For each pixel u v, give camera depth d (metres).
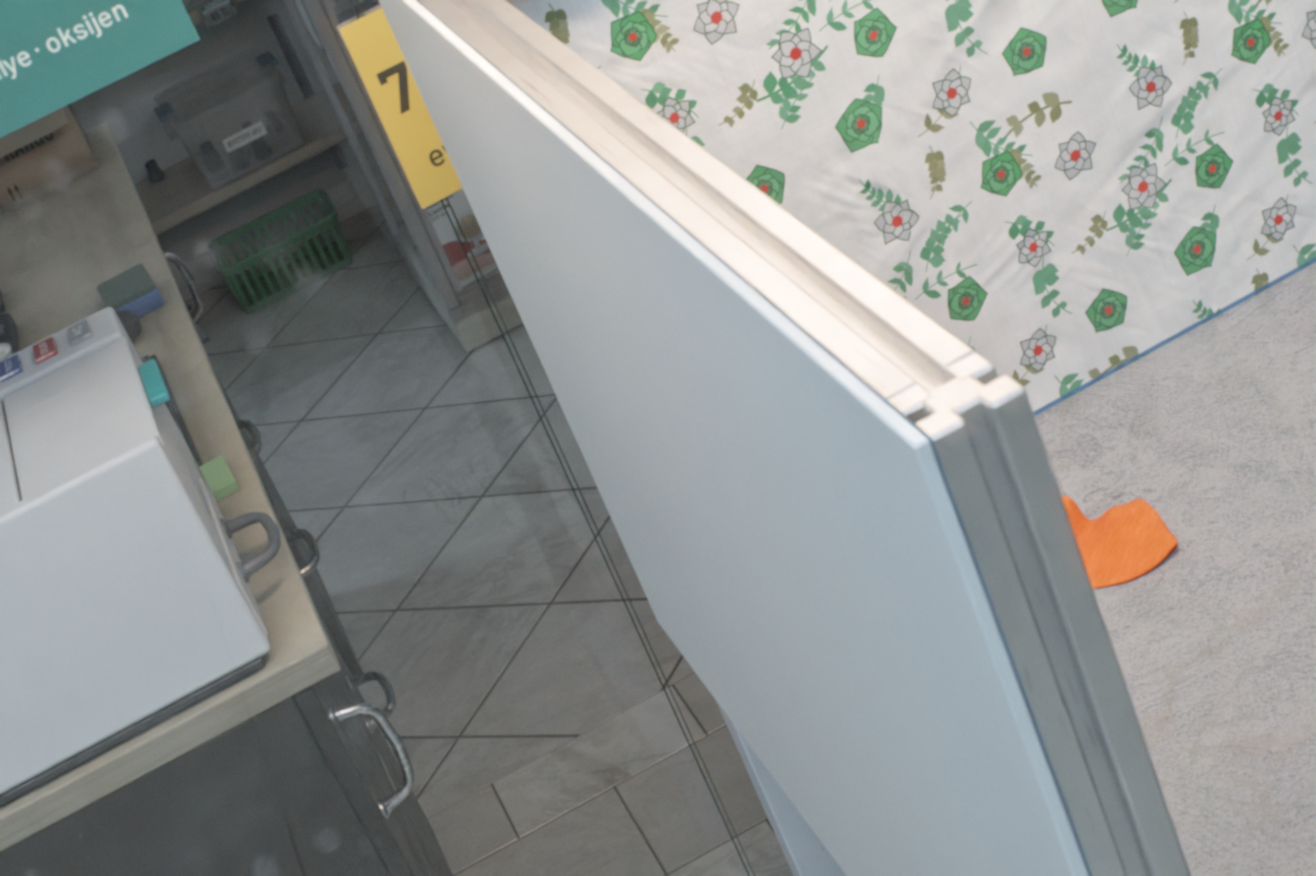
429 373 4.705
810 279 0.995
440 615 3.883
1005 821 0.997
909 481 0.863
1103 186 1.922
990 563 0.859
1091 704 0.900
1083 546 1.786
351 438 4.586
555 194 1.333
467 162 1.643
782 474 1.093
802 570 1.167
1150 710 1.604
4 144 3.391
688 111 1.781
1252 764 1.521
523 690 3.599
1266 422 1.842
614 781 3.313
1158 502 1.806
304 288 5.350
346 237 5.523
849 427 0.913
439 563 4.033
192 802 2.058
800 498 1.080
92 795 2.024
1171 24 1.890
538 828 3.289
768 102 1.800
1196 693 1.600
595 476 1.842
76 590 1.964
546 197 1.371
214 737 2.042
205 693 2.035
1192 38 1.901
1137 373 1.974
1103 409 1.947
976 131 1.867
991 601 0.865
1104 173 1.918
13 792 2.011
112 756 2.020
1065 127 1.892
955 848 1.140
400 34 1.650
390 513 4.258
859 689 1.178
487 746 3.507
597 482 1.849
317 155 5.541
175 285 2.952
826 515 1.042
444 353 4.759
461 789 3.438
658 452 1.445
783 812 1.970
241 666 2.042
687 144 1.149
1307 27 1.933
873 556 0.989
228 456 2.452
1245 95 1.936
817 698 1.322
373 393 4.725
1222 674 1.607
